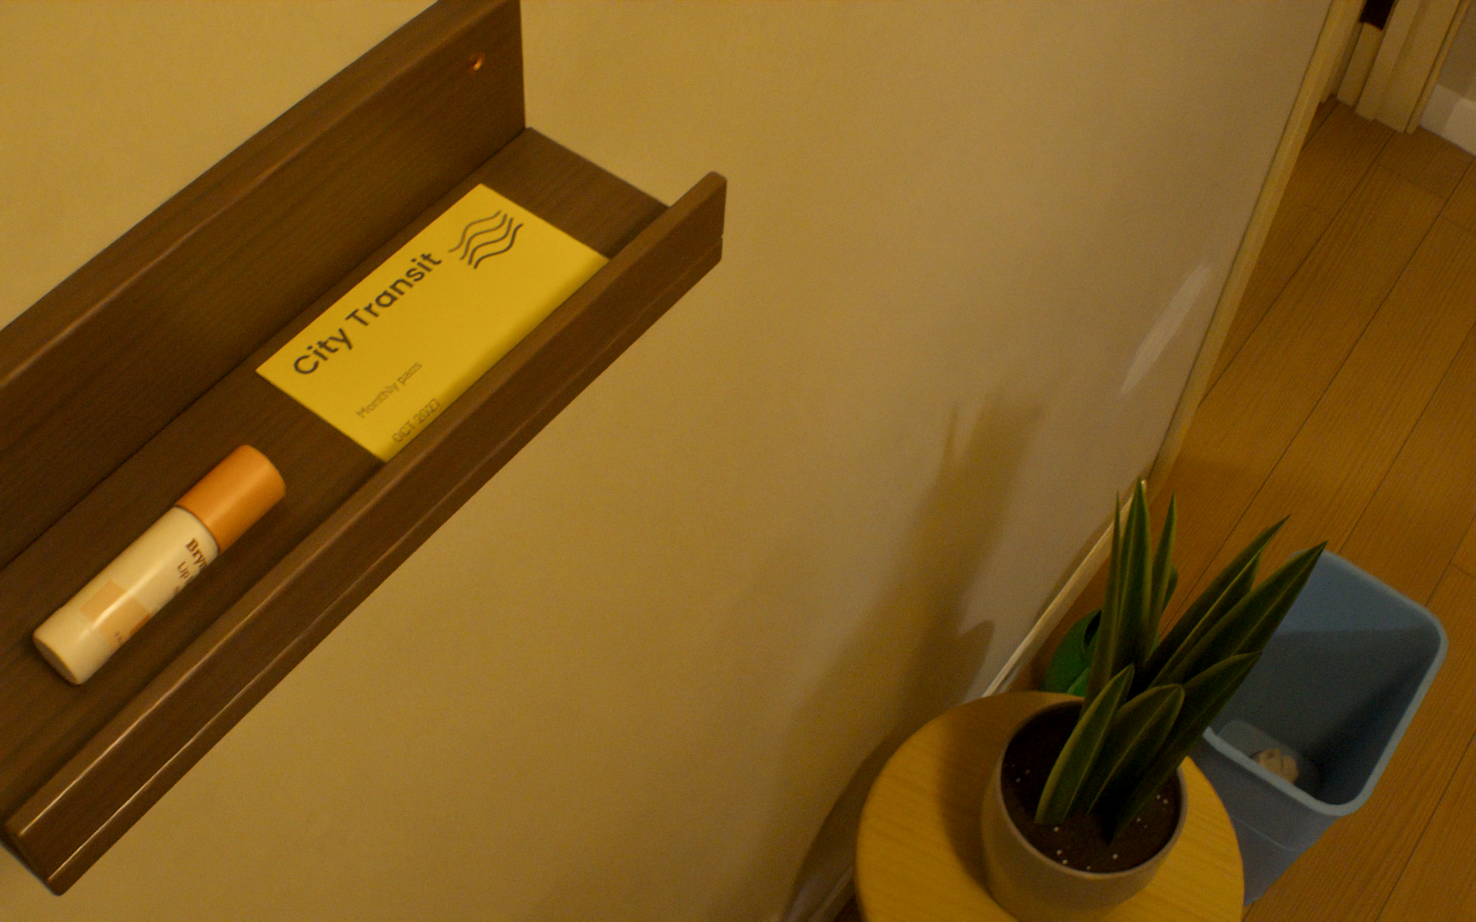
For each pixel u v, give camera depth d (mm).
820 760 1373
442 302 456
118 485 416
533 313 455
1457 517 2196
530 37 501
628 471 736
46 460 396
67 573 400
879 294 890
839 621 1183
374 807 697
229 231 410
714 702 1031
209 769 566
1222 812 1421
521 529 677
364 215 454
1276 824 1673
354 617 598
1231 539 2154
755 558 949
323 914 709
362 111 430
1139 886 1272
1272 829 1684
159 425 426
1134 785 1234
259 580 403
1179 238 1493
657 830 1077
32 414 383
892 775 1426
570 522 713
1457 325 2398
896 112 776
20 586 397
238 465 402
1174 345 1768
